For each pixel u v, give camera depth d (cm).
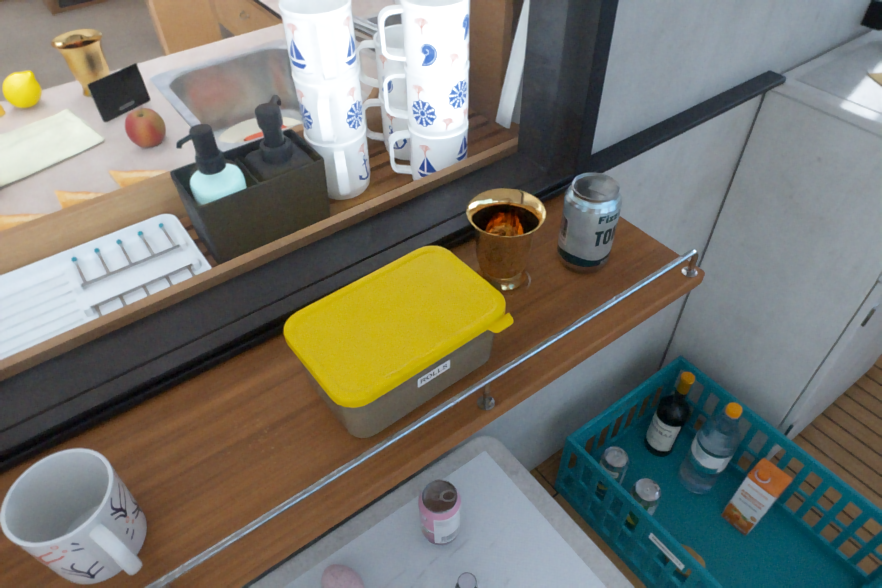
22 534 48.6
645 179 108.0
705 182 123.1
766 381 144.8
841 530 148.0
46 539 52.1
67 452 50.9
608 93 87.4
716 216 136.6
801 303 128.1
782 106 113.4
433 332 60.1
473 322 60.8
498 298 62.9
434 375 61.2
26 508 50.1
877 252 110.8
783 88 111.4
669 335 164.3
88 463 52.2
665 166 109.5
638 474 158.0
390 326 60.7
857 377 174.1
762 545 144.7
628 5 79.2
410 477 120.6
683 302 156.0
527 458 153.8
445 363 61.1
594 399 158.1
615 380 159.3
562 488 153.0
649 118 97.4
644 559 135.2
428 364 58.1
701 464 145.4
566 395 144.9
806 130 111.7
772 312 135.0
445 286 64.5
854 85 110.1
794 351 134.7
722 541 145.6
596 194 70.4
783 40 108.7
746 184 126.6
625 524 148.9
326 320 61.4
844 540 137.6
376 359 57.9
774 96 113.8
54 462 51.1
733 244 135.6
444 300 63.1
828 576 139.5
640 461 160.5
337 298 63.5
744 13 96.3
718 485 155.5
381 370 56.9
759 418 142.5
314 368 57.0
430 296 63.5
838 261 117.6
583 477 157.7
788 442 138.1
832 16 114.6
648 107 95.5
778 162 118.8
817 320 126.8
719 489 154.7
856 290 117.2
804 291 126.3
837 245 116.4
